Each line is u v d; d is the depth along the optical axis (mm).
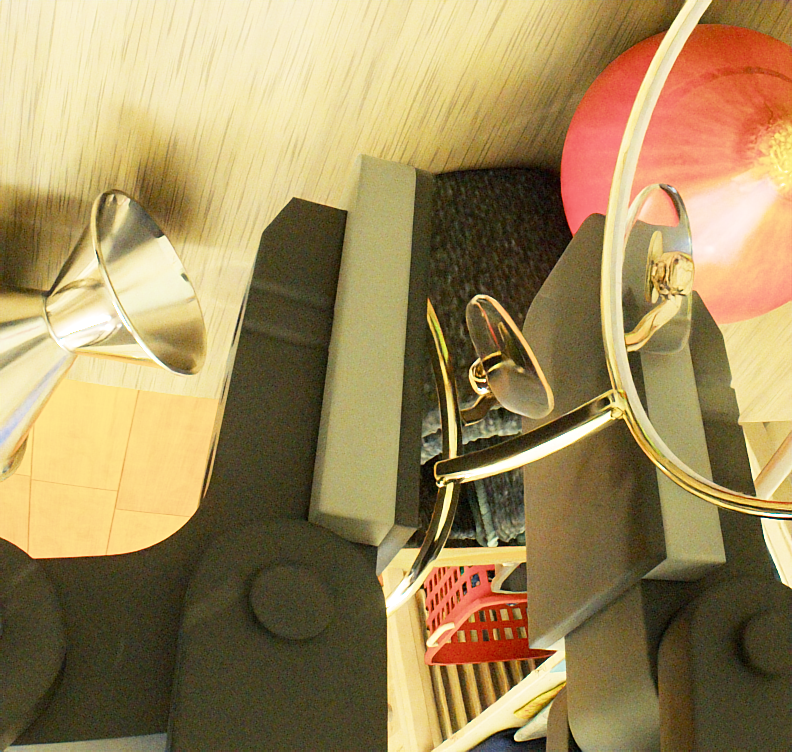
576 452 76
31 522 1856
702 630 54
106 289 195
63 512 1844
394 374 66
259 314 71
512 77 236
